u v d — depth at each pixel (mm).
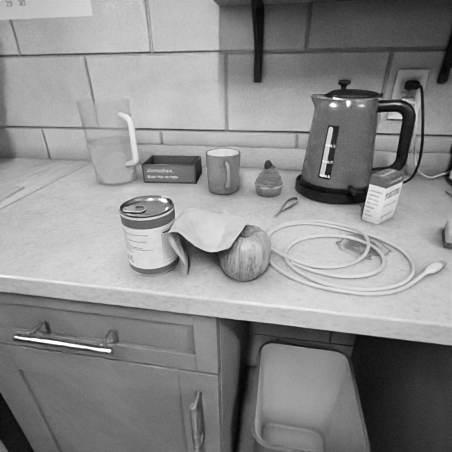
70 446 756
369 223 595
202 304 418
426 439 625
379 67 755
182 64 829
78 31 834
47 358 579
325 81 789
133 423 653
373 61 751
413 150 755
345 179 658
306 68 783
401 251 500
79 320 523
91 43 843
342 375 942
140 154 957
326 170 664
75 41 848
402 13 698
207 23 774
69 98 927
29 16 835
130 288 432
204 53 807
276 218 619
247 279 433
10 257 506
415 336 381
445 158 811
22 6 826
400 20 705
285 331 1225
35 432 735
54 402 668
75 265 483
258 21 748
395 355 803
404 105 607
